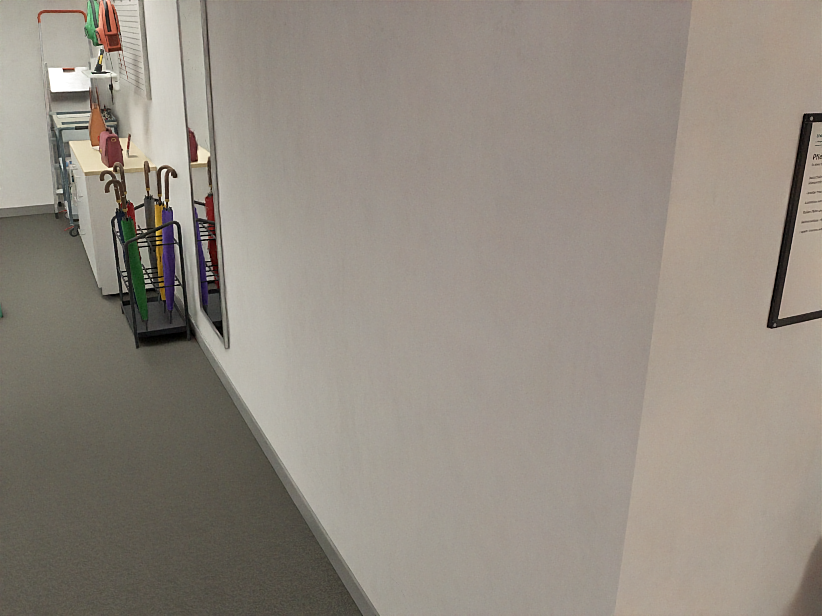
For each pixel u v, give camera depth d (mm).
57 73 6817
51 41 6758
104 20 4756
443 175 1590
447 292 1647
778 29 1029
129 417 3598
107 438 3418
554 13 1197
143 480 3118
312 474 2758
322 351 2457
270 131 2627
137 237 4141
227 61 3013
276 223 2715
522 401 1442
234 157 3120
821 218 1181
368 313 2064
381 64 1777
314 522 2780
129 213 4490
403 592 2125
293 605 2473
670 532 1272
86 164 4974
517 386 1450
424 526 1931
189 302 4566
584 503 1311
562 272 1276
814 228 1181
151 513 2913
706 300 1133
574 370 1284
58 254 5969
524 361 1417
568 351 1292
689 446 1222
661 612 1334
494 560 1627
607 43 1101
